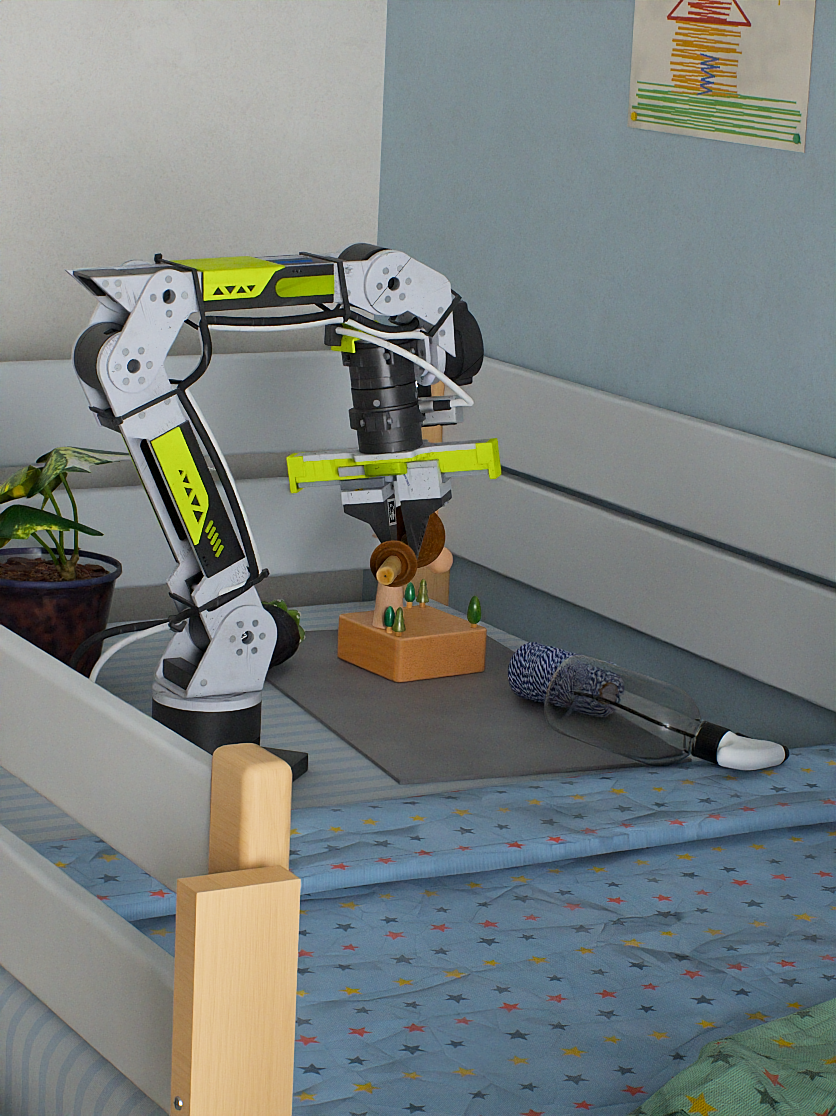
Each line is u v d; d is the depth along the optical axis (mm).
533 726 2675
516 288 3151
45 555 3018
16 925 1838
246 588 2408
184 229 3291
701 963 2034
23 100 3161
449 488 2494
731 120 2780
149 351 2321
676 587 2840
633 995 1966
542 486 3068
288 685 2779
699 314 2853
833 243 2658
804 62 2674
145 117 3237
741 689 2834
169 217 3278
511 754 2580
